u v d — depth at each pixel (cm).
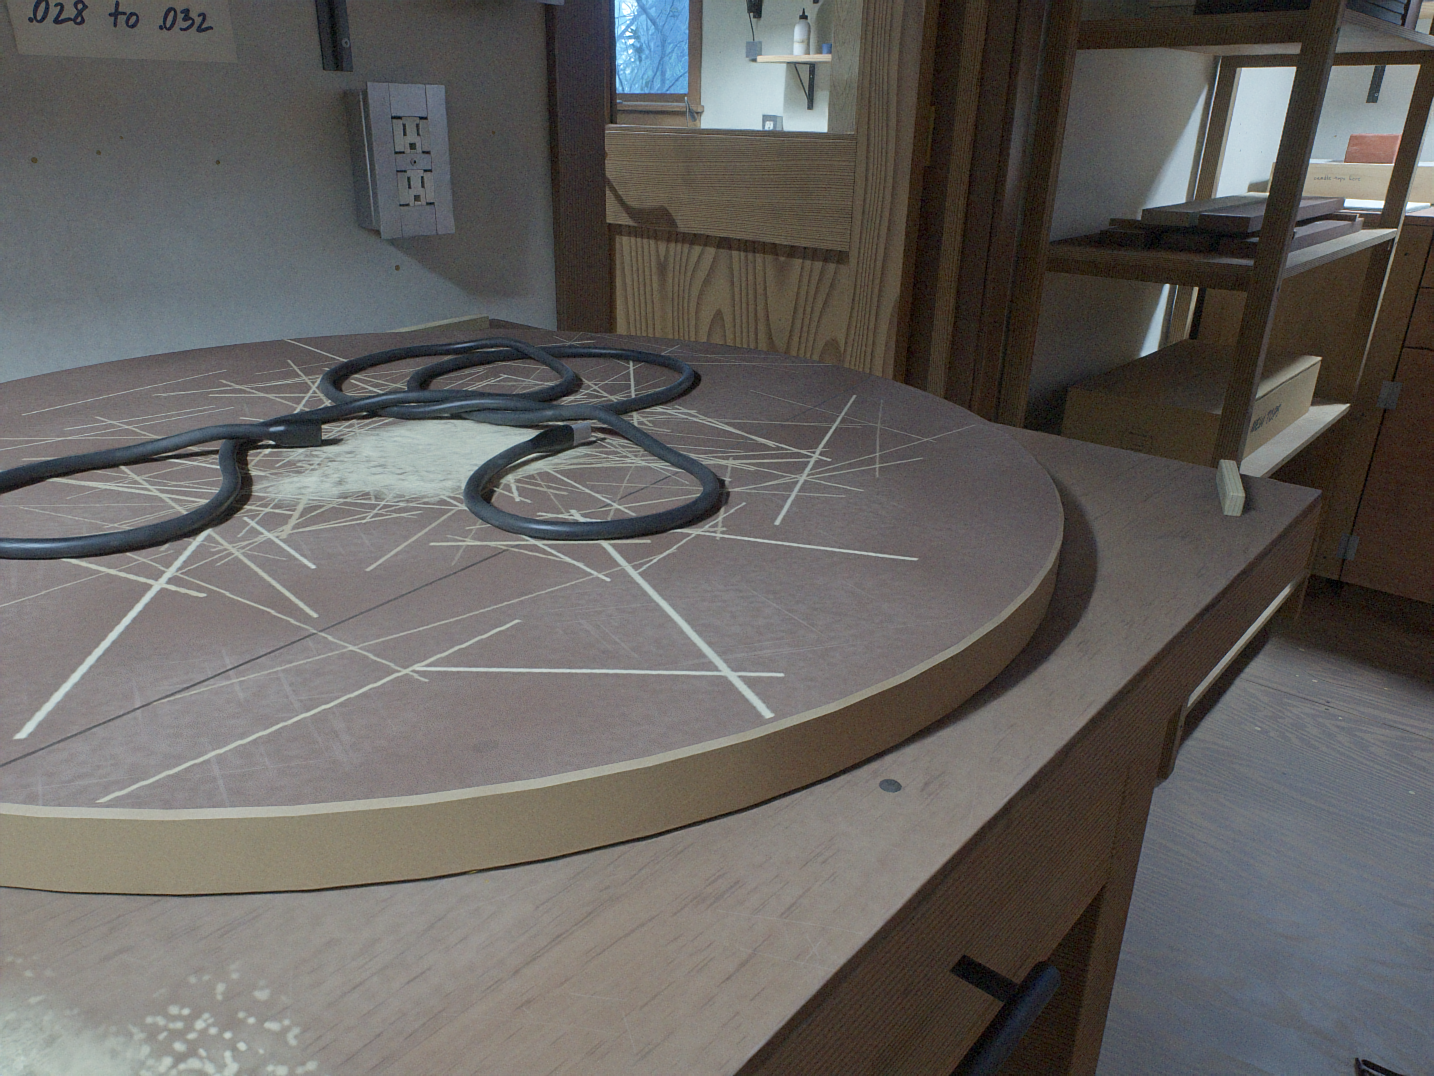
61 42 68.4
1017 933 52.2
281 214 82.0
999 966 51.3
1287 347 245.7
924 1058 46.2
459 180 93.2
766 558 40.9
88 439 53.6
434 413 57.8
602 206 104.4
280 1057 21.9
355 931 25.2
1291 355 218.5
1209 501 54.8
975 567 40.0
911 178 172.4
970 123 166.4
